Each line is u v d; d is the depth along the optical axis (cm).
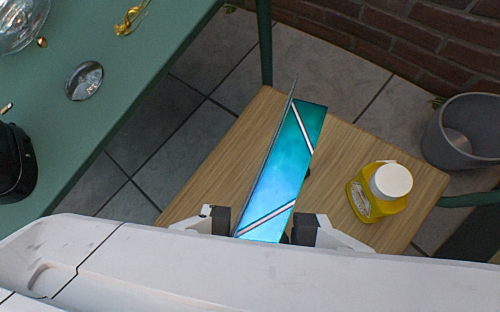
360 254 7.4
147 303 7.5
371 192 28.7
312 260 7.6
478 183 52.4
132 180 111.6
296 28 94.4
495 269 5.4
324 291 6.4
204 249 9.2
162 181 104.2
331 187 40.1
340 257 7.5
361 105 74.7
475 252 40.0
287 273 7.4
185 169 100.8
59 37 47.4
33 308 6.2
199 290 7.4
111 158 120.8
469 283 5.2
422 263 6.3
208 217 13.1
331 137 42.2
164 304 7.4
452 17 45.6
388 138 68.1
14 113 47.1
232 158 50.5
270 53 58.2
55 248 10.6
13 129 41.4
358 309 5.6
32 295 7.9
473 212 49.8
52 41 48.1
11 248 10.2
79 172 35.9
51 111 41.8
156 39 35.1
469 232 45.9
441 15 47.2
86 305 7.8
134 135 118.0
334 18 75.5
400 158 35.4
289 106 14.7
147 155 111.5
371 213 31.2
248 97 96.2
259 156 47.9
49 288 8.7
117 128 35.2
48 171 37.9
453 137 57.5
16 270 9.2
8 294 6.9
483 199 24.3
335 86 80.6
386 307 5.4
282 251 8.3
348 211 37.8
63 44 46.0
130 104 34.1
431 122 53.7
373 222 33.7
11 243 10.4
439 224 55.3
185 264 8.6
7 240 10.7
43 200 36.7
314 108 14.1
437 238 54.8
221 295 7.1
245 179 48.0
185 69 114.6
